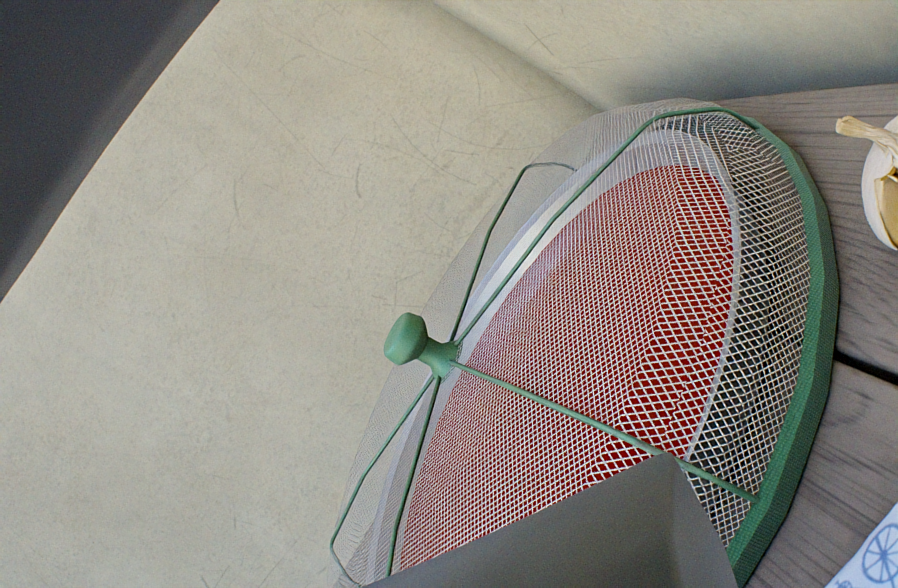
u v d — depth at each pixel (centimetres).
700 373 32.9
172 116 67.9
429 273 74.9
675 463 6.4
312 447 75.8
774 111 39.7
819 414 25.6
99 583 74.1
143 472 73.0
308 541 77.5
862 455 22.8
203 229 70.3
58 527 72.3
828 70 37.8
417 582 7.6
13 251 6.0
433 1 69.7
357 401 75.8
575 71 67.2
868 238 27.8
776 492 24.6
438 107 72.3
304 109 70.1
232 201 70.3
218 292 71.5
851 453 23.4
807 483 24.7
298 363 74.1
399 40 70.5
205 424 73.4
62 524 72.3
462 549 8.1
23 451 70.3
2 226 5.3
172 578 75.5
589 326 46.2
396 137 72.1
